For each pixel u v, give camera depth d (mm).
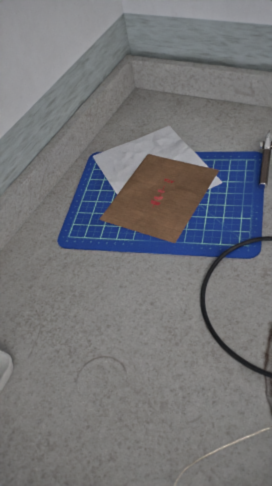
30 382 592
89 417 552
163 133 866
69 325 636
